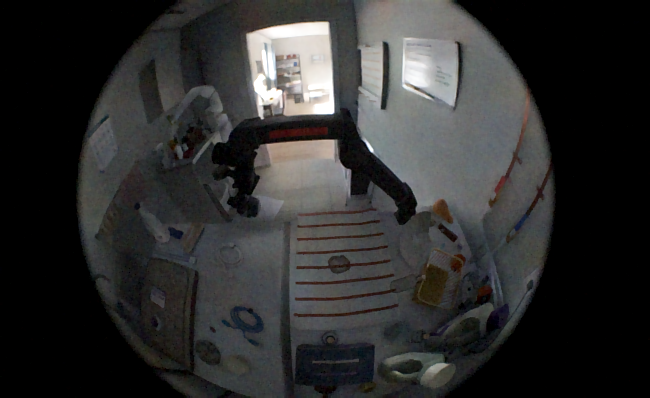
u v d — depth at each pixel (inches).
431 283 15.08
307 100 204.17
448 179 24.32
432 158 28.77
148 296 11.22
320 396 6.79
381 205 63.68
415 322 12.26
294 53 190.23
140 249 31.78
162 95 31.89
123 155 24.62
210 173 72.55
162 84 29.37
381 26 27.51
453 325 7.72
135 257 23.50
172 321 10.03
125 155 25.77
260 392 6.63
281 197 81.41
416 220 19.17
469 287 11.35
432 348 7.94
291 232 22.49
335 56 57.24
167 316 10.27
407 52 23.77
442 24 8.14
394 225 21.94
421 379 3.36
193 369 6.14
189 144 52.99
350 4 33.44
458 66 11.98
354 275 17.67
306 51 188.98
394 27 22.35
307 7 35.80
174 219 56.83
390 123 46.15
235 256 20.04
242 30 41.24
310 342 12.47
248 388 6.80
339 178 88.20
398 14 16.85
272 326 13.80
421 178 34.28
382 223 22.38
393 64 32.76
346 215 23.65
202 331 11.80
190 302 13.42
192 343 9.55
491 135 11.50
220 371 7.88
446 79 16.67
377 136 59.32
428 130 28.11
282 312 15.78
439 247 18.38
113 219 18.60
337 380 7.07
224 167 17.34
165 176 47.93
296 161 101.34
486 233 14.22
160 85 28.50
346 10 36.87
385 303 14.74
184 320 10.99
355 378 7.01
